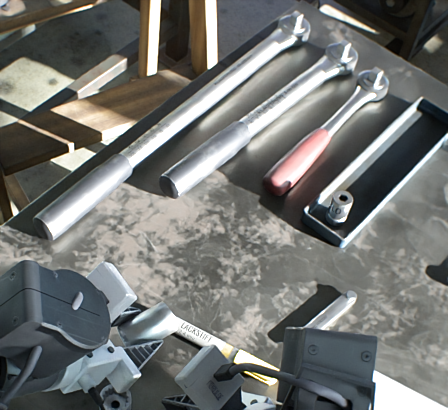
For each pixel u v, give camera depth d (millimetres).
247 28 2380
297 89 953
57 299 492
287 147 937
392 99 993
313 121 963
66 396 749
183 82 1554
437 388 775
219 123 952
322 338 476
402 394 766
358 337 477
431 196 909
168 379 764
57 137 1457
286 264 845
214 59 1509
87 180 849
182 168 865
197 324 799
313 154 905
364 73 989
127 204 877
